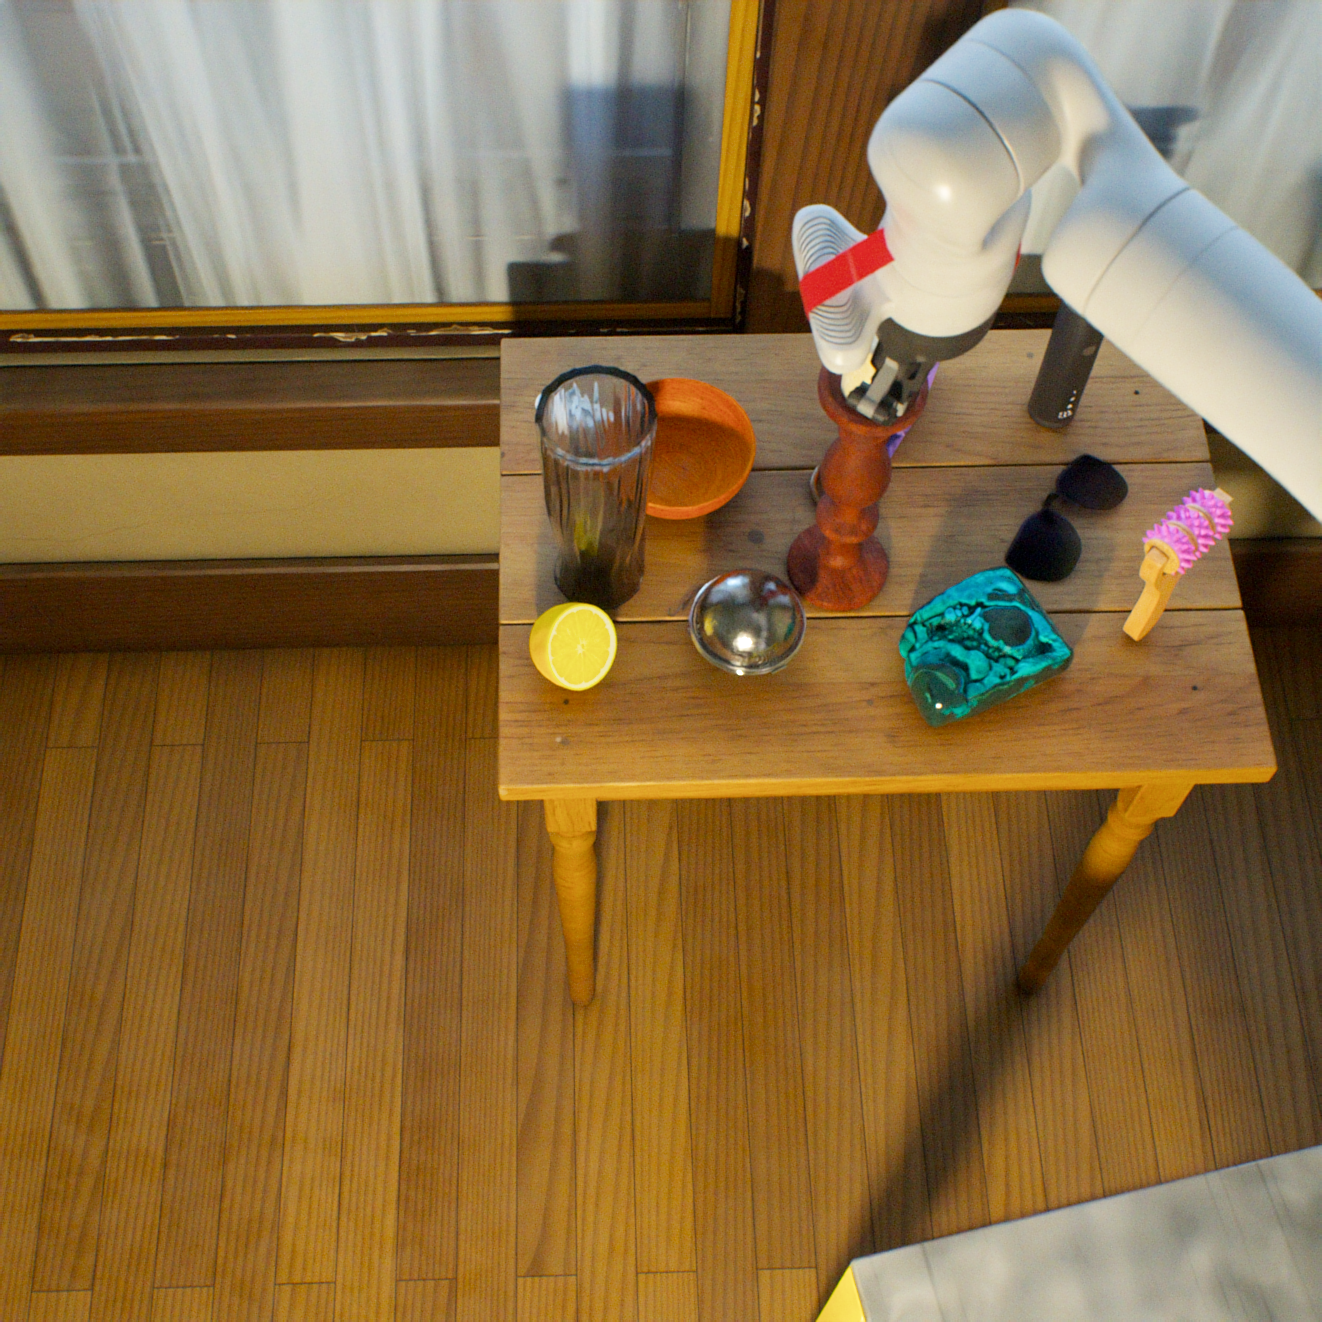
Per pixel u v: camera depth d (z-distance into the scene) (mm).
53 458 1736
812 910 1905
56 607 1945
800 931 1894
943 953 1884
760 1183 1770
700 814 1955
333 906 1900
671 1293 1721
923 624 1320
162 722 1998
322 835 1937
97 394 1593
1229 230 765
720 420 1404
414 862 1924
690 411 1411
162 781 1965
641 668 1335
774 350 1476
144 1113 1794
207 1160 1774
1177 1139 1796
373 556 1909
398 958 1874
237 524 1847
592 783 1291
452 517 1848
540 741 1306
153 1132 1786
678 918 1899
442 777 1971
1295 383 738
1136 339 778
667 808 1958
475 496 1816
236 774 1970
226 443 1696
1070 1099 1814
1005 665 1302
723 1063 1826
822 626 1354
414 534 1874
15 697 2010
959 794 1970
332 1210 1753
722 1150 1785
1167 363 773
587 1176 1771
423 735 1995
